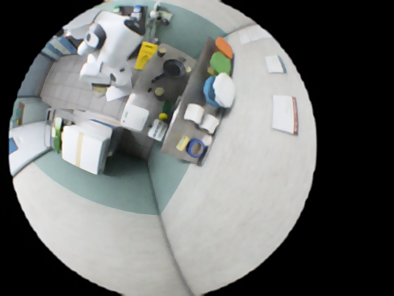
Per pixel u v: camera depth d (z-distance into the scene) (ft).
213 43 1.101
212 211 1.037
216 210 0.989
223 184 1.086
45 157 1.498
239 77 1.125
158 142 4.762
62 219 0.686
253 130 0.862
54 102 3.089
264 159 0.641
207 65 1.256
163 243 1.359
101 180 2.548
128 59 3.864
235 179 0.943
